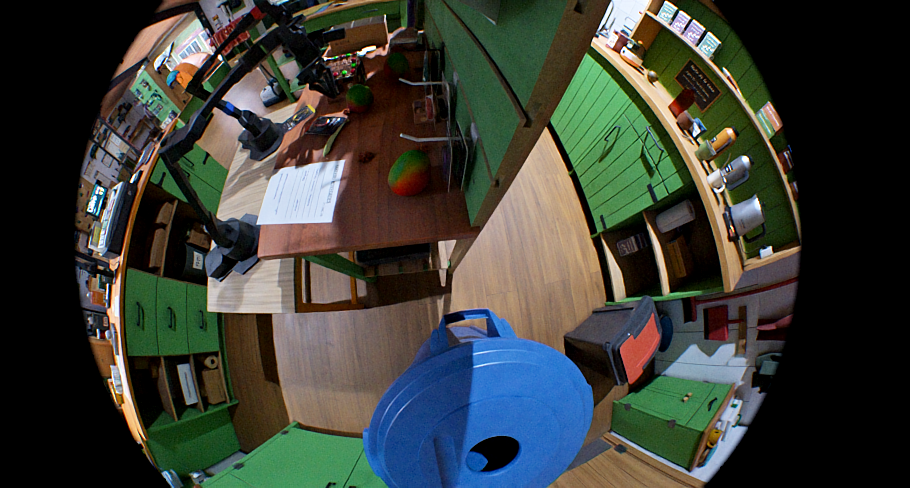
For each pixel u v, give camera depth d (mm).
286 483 310
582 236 1249
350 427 867
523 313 1103
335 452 621
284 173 405
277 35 207
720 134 287
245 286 482
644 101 563
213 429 518
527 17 82
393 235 366
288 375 939
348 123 449
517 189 1336
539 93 113
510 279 1160
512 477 269
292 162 415
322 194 388
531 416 325
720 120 311
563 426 318
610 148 905
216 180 994
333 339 1034
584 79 909
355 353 1017
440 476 277
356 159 414
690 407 335
